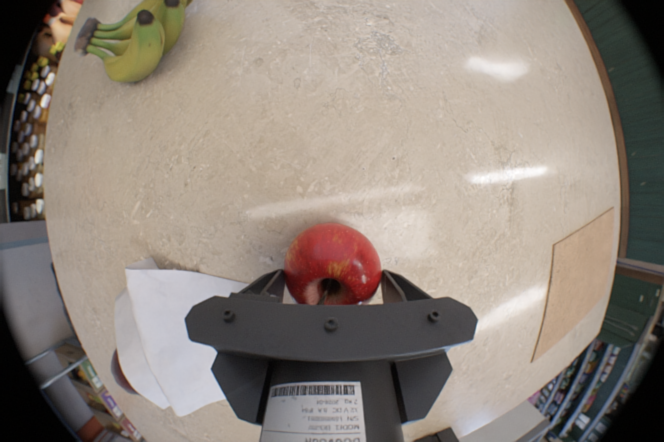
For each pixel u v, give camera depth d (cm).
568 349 23.5
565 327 21.9
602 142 22.0
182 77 15.5
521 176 19.2
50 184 13.4
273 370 6.2
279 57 16.4
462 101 18.1
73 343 43.5
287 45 16.4
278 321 5.5
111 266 15.3
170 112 15.6
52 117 12.7
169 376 11.3
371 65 17.2
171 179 15.9
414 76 17.6
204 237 16.5
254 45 16.0
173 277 14.9
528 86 19.1
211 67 15.7
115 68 10.8
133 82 14.7
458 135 18.2
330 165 17.2
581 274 21.5
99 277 15.1
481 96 18.3
